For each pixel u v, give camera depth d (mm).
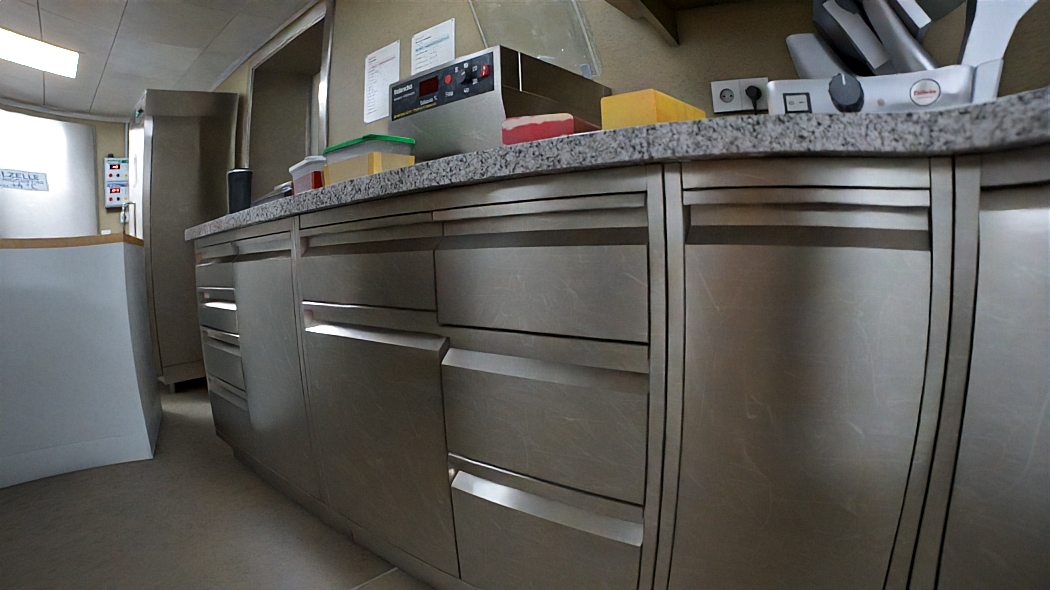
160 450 1834
